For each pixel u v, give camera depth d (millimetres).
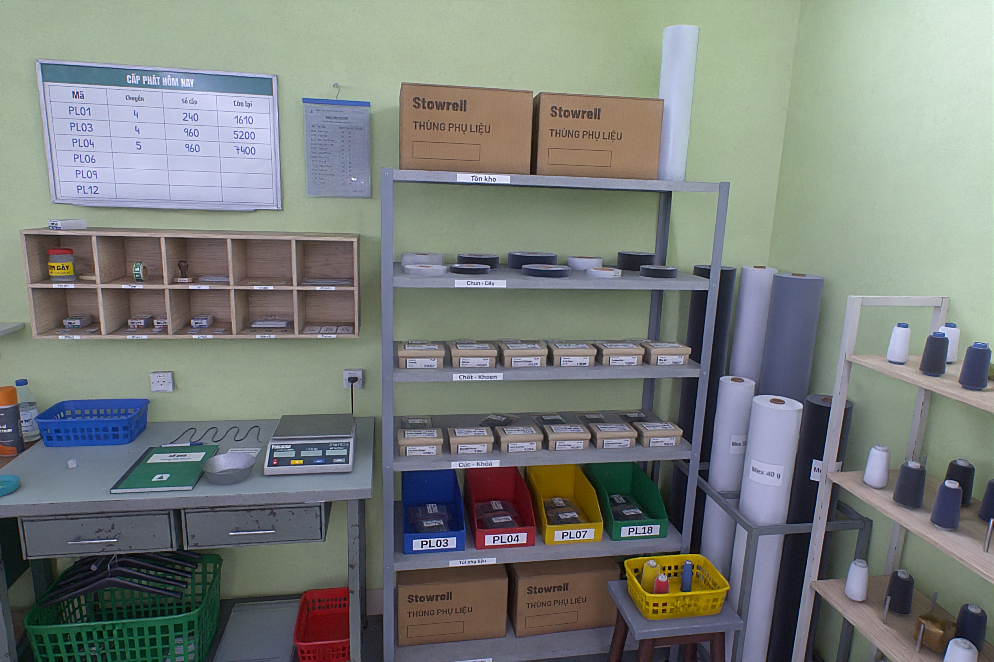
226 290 2247
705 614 1997
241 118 2125
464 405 2503
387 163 2253
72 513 1754
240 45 2090
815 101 2306
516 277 1994
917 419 1815
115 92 2044
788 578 2158
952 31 1748
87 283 1983
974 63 1683
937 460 1801
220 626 2294
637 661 1995
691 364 2192
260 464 1976
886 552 1986
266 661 2117
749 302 2411
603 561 2420
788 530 1981
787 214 2469
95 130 2058
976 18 1677
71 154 2061
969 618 1571
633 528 2286
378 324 2373
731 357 2515
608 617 2414
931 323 1767
